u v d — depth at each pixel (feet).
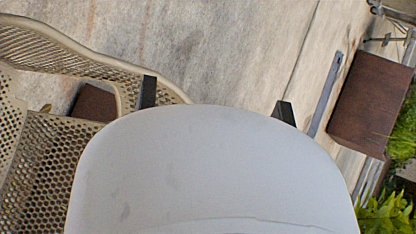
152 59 7.772
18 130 3.555
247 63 11.018
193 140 0.428
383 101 19.581
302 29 13.446
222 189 0.390
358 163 33.306
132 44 7.188
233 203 0.382
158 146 0.425
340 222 0.418
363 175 36.068
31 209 6.282
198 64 9.110
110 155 0.433
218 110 0.465
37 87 5.841
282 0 11.502
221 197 0.384
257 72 11.708
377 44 24.242
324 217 0.407
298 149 0.455
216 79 9.966
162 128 0.441
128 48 7.140
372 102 19.705
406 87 19.389
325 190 0.436
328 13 15.066
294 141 0.462
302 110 16.234
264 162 0.423
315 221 0.396
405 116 20.553
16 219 3.553
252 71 11.424
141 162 0.415
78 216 0.404
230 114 0.462
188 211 0.371
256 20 10.631
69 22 5.924
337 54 17.472
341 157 26.233
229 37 9.808
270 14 11.175
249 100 11.888
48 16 5.590
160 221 0.365
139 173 0.406
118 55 6.997
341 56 17.647
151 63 7.787
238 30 10.045
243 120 0.458
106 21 6.511
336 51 17.403
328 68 17.307
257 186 0.400
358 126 19.729
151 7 7.260
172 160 0.412
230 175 0.403
